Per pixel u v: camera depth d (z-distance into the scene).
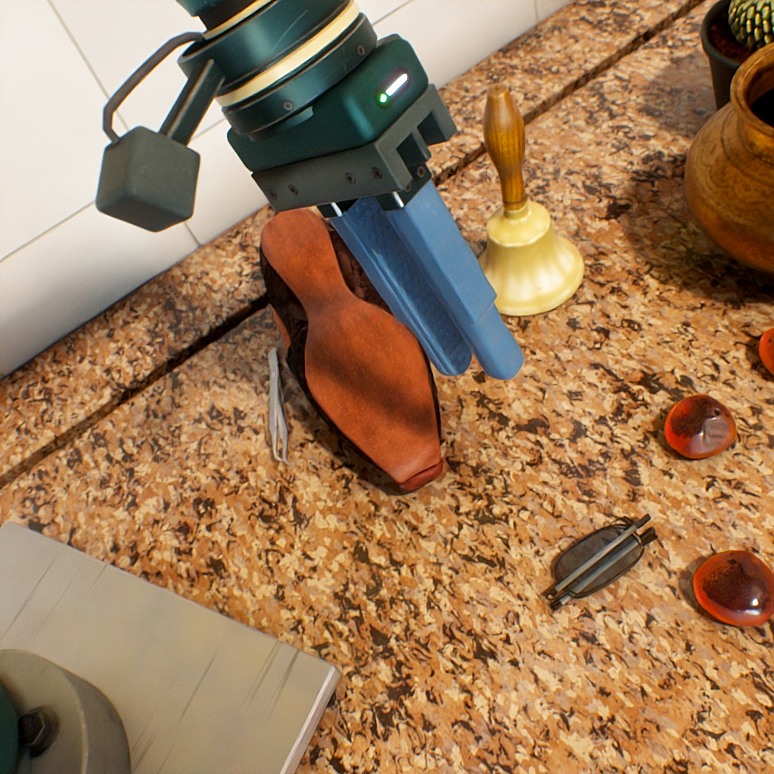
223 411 0.599
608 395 0.520
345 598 0.485
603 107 0.691
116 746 0.435
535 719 0.417
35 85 0.571
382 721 0.437
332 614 0.481
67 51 0.570
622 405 0.513
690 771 0.386
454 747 0.419
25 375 0.681
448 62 0.763
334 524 0.517
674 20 0.753
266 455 0.564
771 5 0.551
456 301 0.334
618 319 0.554
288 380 0.600
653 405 0.508
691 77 0.684
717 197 0.485
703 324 0.534
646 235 0.593
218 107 0.658
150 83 0.616
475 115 0.731
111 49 0.586
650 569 0.447
